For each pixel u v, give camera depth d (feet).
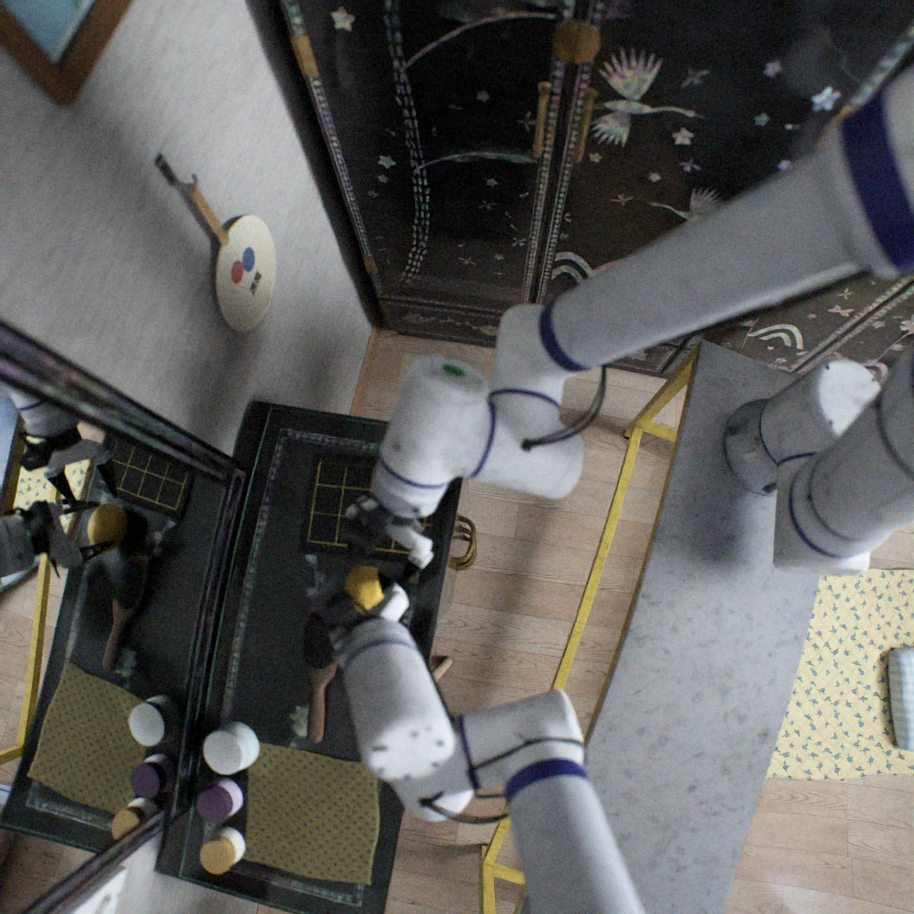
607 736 2.710
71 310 1.512
